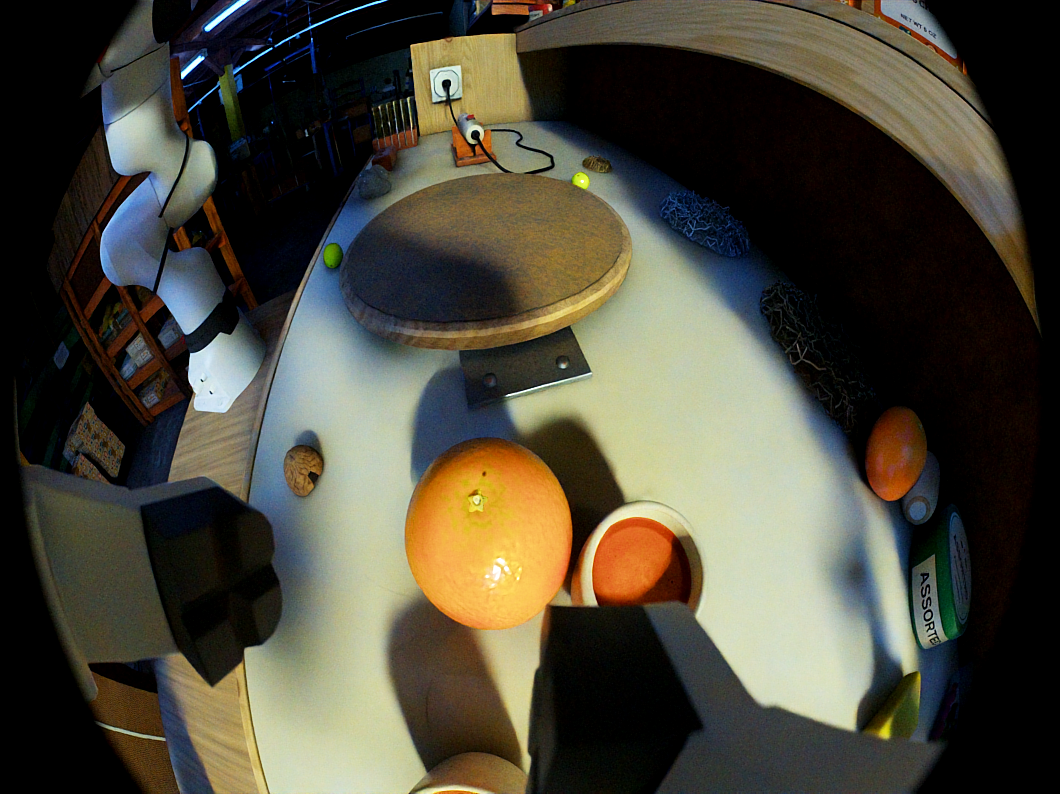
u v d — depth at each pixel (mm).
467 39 654
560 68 796
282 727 87
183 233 721
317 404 227
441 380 240
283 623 129
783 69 124
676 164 544
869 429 187
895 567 115
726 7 134
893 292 179
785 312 281
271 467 191
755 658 119
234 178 3216
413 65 666
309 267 361
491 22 973
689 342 267
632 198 467
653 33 246
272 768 64
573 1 418
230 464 314
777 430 211
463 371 238
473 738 108
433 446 208
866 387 205
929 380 137
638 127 617
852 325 261
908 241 134
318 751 85
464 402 229
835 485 176
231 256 1194
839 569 136
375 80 7367
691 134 468
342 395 232
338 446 205
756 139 329
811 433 208
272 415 219
